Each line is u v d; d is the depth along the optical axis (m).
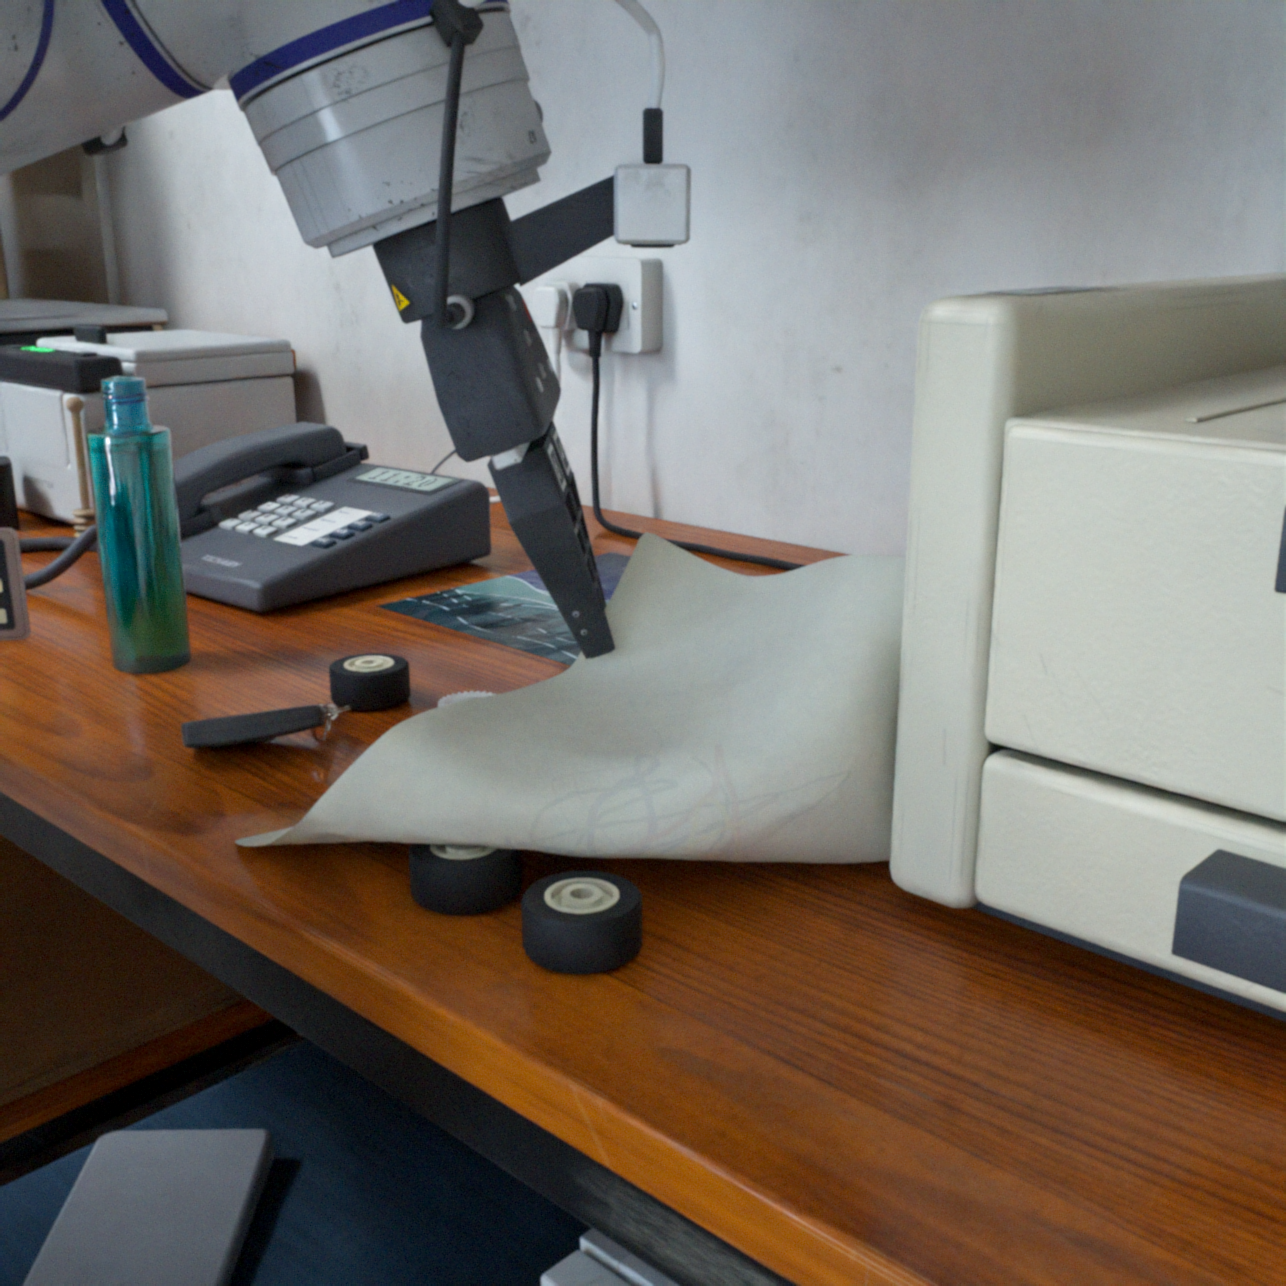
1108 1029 0.423
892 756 0.496
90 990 1.555
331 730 0.674
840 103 0.963
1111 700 0.417
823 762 0.483
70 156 1.719
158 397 1.100
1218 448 0.382
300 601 0.884
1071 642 0.422
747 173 1.029
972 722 0.459
